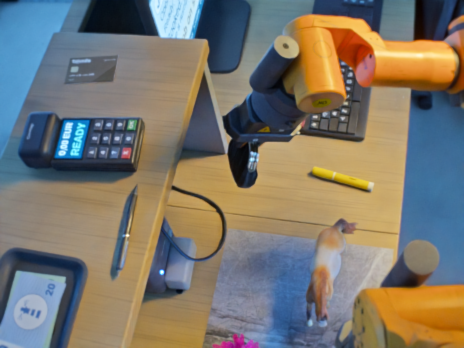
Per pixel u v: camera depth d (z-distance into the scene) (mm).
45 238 931
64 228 935
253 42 1492
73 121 986
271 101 917
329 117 1345
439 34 1597
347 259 1213
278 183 1310
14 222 950
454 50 910
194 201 1316
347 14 1478
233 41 1483
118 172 968
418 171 2103
